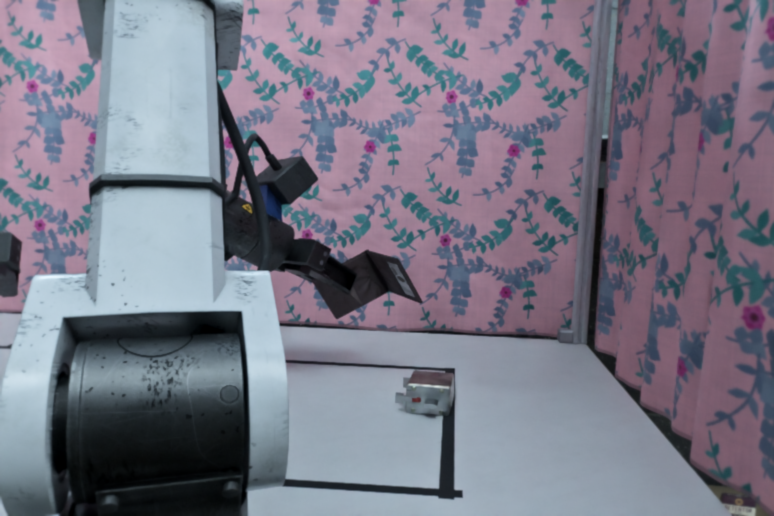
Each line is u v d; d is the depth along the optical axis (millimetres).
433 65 938
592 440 602
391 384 740
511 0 926
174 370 225
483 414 657
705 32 604
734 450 514
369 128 961
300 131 970
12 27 978
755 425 496
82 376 217
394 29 937
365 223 977
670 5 691
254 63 955
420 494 490
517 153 948
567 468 542
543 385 754
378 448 569
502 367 819
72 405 211
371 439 588
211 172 285
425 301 990
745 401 503
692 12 618
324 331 972
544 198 961
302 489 493
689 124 625
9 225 1019
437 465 540
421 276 982
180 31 321
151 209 267
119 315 249
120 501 216
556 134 948
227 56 418
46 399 208
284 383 230
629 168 837
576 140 943
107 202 264
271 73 958
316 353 855
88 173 999
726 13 556
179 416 219
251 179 378
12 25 977
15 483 204
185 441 219
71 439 209
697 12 613
